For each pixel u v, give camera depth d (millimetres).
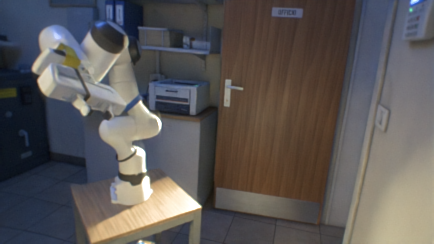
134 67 2506
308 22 1838
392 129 867
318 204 2130
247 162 2151
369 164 1067
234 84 2021
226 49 1971
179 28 2323
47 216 2048
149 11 2352
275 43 1905
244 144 2119
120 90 1167
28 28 2688
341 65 1866
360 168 1137
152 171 1560
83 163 2895
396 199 762
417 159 667
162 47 2070
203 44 2099
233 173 2194
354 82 1918
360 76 1900
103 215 1141
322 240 2012
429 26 652
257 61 1954
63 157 2945
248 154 2133
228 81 2018
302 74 1923
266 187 2173
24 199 2240
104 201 1241
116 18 2110
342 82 1891
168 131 2075
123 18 2097
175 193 1347
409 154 717
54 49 609
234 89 2030
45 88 545
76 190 1311
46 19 2615
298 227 2145
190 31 2306
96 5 2452
